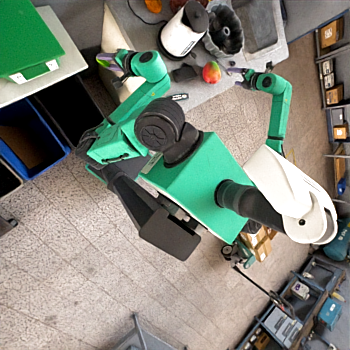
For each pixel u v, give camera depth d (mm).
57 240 1474
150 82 470
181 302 2396
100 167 493
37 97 834
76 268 1600
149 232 388
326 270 4212
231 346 3469
